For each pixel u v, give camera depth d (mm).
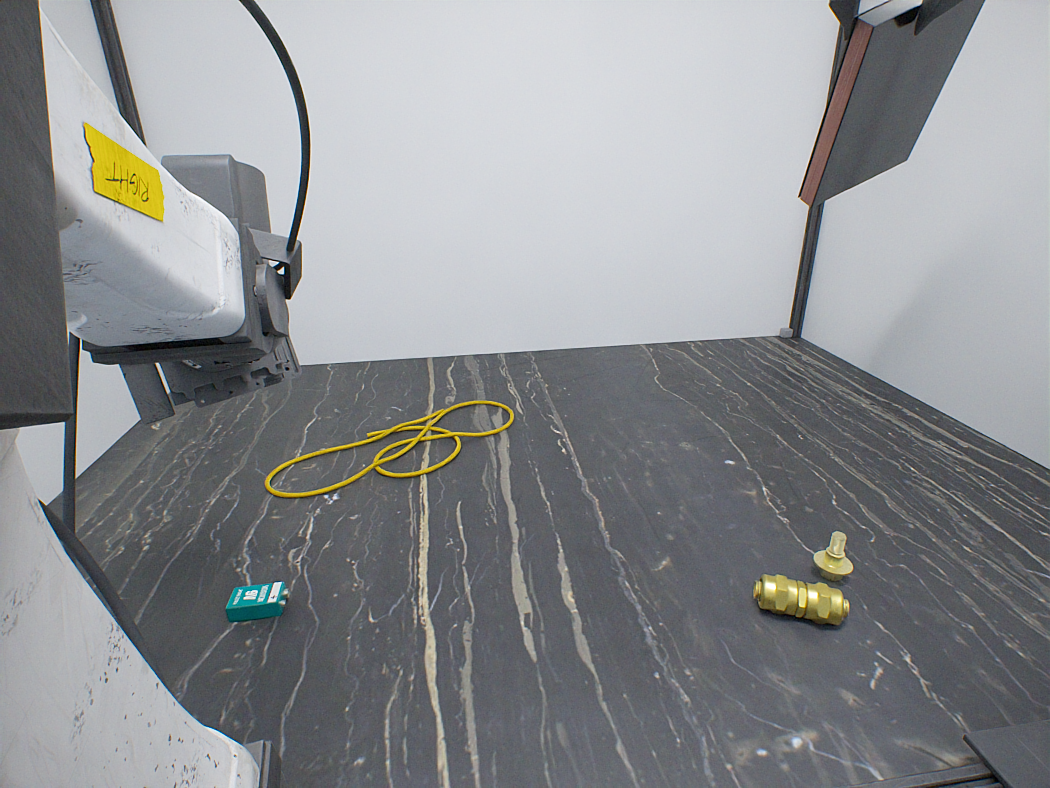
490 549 595
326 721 420
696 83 1014
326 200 1001
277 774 225
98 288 183
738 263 1154
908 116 627
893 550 584
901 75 570
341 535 620
